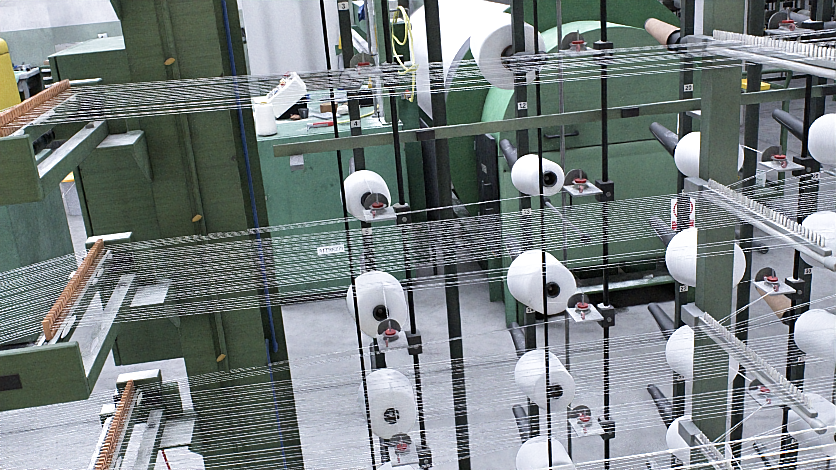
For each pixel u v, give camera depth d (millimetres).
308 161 4228
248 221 2150
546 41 3764
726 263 1614
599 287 4046
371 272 2009
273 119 4214
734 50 1370
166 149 1399
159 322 1720
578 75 3672
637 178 3863
